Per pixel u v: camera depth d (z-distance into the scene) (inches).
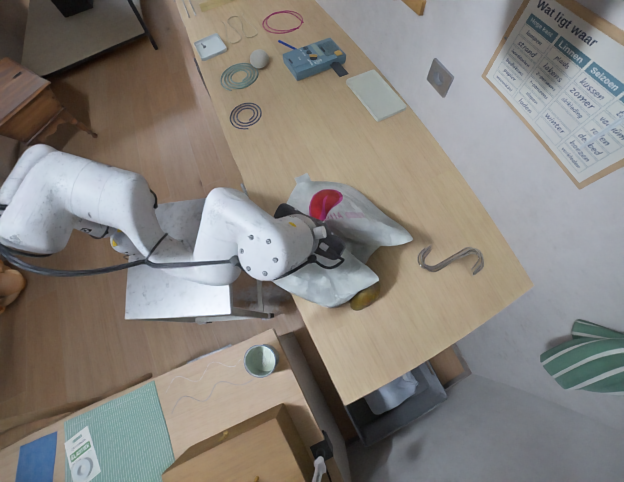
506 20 19.45
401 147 35.46
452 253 29.82
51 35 94.69
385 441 43.11
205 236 15.46
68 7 97.02
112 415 28.60
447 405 44.49
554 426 27.88
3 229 12.02
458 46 25.41
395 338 26.62
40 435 27.99
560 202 21.56
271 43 44.42
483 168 29.63
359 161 34.82
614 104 15.06
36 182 12.85
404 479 31.89
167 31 103.52
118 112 86.68
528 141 22.54
